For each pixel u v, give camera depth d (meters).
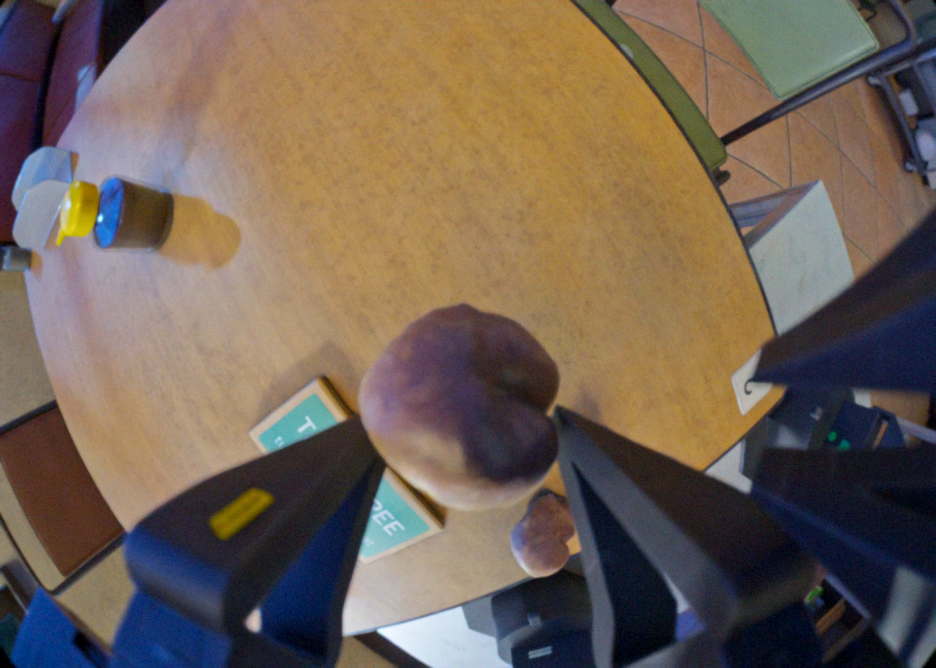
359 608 0.240
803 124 0.825
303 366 0.213
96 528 0.327
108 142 0.190
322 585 0.055
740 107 0.835
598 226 0.202
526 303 0.208
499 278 0.206
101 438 0.227
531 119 0.194
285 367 0.214
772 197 0.375
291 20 0.182
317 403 0.204
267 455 0.056
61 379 0.221
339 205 0.201
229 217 0.202
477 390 0.078
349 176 0.199
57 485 0.285
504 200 0.201
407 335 0.088
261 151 0.197
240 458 0.223
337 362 0.213
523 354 0.091
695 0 0.773
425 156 0.198
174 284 0.207
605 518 0.070
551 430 0.086
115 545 0.348
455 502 0.071
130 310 0.210
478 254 0.205
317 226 0.203
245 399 0.217
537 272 0.206
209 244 0.204
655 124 0.193
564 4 0.181
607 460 0.064
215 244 0.204
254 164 0.198
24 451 0.235
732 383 0.213
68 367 0.219
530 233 0.203
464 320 0.093
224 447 0.222
